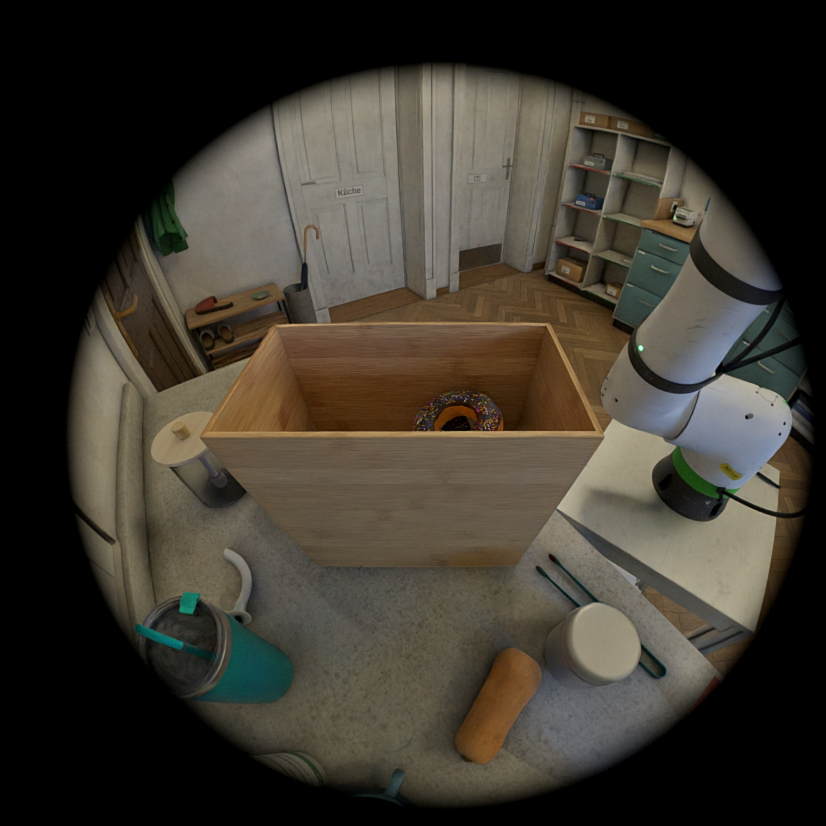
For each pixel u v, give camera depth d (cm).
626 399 47.7
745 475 47.3
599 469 65.1
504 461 26.9
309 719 34.2
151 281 138.3
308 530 37.4
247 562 47.5
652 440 70.7
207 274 195.7
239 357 228.9
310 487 29.9
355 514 34.1
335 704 35.5
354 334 36.8
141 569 42.7
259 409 32.3
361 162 234.6
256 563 47.5
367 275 300.2
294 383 40.4
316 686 36.8
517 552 43.2
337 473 28.1
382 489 30.2
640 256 229.6
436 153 229.3
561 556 48.9
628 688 36.2
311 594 44.7
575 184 284.5
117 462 52.6
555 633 37.0
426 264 287.3
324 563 46.4
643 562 51.7
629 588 45.2
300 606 43.5
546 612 43.3
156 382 96.2
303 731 33.2
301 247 218.8
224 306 194.6
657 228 208.0
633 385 44.4
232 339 206.9
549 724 34.1
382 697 36.3
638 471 64.7
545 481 29.4
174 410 71.0
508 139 285.5
